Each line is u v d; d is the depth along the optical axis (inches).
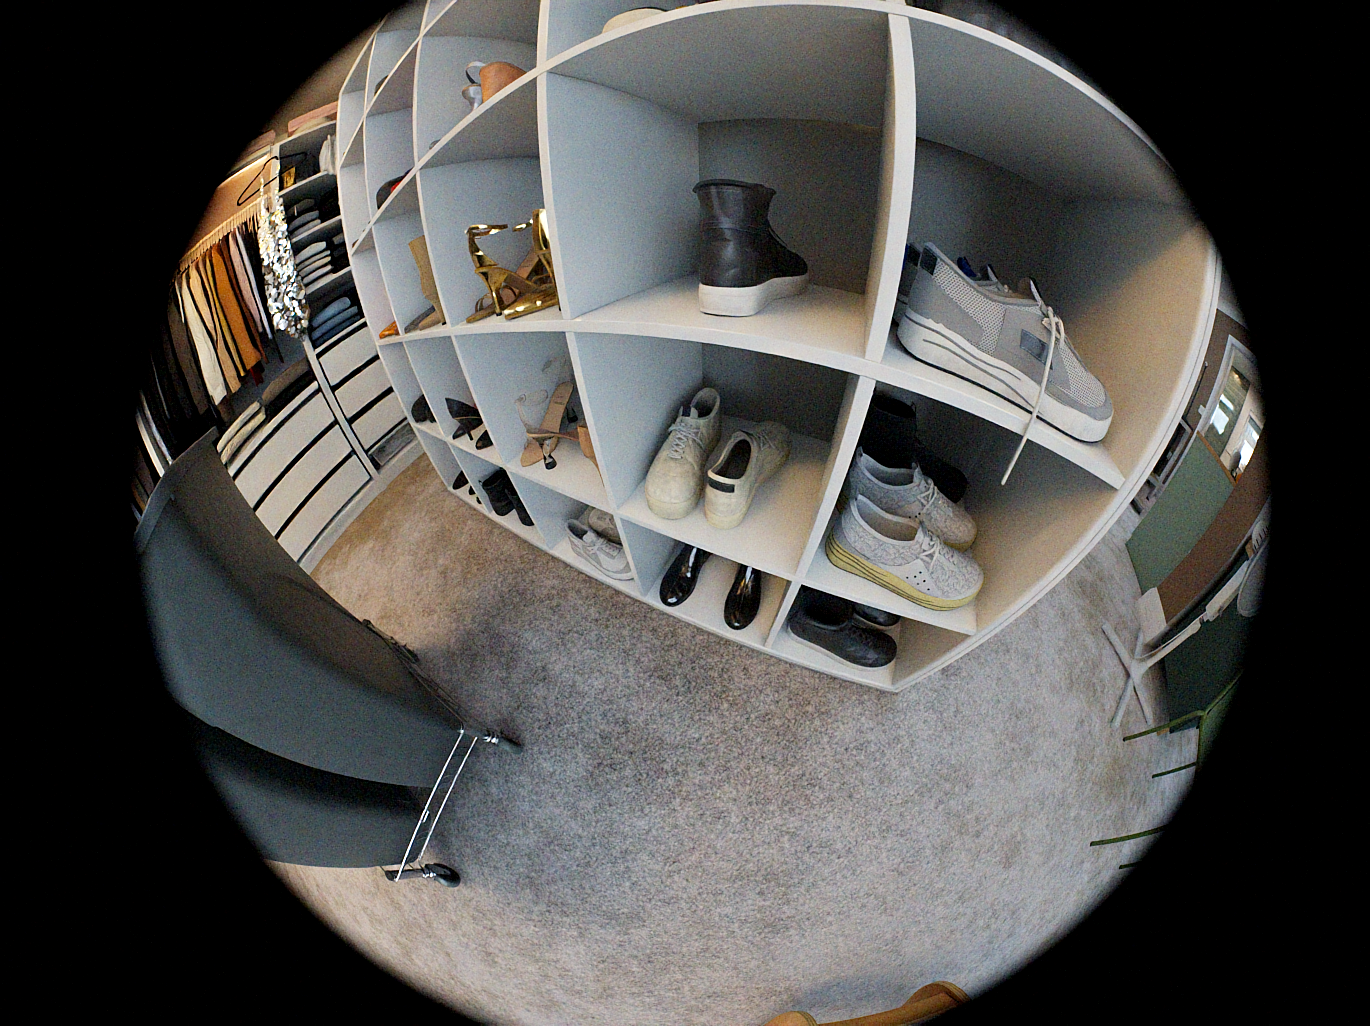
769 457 24.36
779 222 19.09
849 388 16.50
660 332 12.61
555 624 32.55
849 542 18.41
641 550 29.53
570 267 12.42
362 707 9.36
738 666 29.68
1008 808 12.72
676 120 12.39
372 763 8.66
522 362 25.93
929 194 12.57
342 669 8.98
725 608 31.79
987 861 8.96
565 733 24.33
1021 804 12.23
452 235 14.36
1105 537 34.78
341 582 32.48
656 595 33.85
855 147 12.50
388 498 46.74
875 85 5.34
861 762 21.63
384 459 48.43
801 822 18.27
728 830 18.29
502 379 24.56
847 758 22.15
